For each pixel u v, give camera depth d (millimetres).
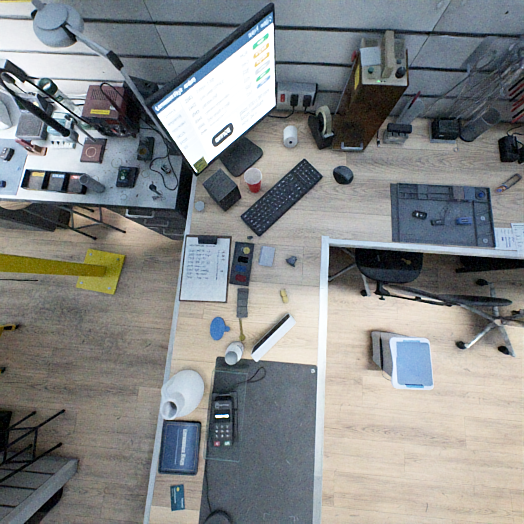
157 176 851
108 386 1526
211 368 766
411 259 1131
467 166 877
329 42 662
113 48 728
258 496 696
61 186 829
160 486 708
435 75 736
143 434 1470
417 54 677
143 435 1469
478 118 813
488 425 1441
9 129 900
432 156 887
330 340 1550
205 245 836
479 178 867
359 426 1454
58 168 865
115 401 1509
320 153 899
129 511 1397
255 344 775
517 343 1523
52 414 1502
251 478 704
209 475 708
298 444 718
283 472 706
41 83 727
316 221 850
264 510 689
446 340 1535
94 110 777
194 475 701
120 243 1701
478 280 1571
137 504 1403
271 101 776
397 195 856
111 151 874
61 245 1707
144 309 1611
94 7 620
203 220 859
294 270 819
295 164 892
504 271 1609
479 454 1414
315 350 769
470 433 1435
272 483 701
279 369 758
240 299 785
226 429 618
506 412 1452
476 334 1538
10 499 1168
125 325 1594
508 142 858
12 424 1496
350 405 1477
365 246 845
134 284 1644
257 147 893
